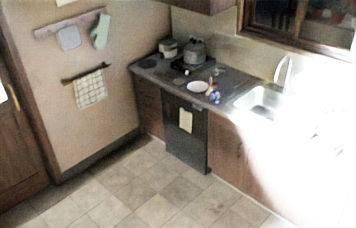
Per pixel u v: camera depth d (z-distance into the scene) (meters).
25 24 2.495
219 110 2.680
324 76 2.585
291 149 2.328
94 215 3.028
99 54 3.065
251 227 2.849
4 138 2.812
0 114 2.696
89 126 3.315
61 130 3.098
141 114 3.690
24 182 3.111
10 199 3.076
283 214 2.864
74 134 3.223
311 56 2.599
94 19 2.887
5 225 2.989
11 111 2.751
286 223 2.863
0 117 2.717
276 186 2.668
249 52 2.991
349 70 2.427
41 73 2.738
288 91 2.843
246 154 2.750
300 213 2.614
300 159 2.365
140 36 3.324
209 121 2.898
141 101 3.563
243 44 2.999
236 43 3.049
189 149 3.248
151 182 3.308
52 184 3.352
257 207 3.009
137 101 3.623
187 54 3.133
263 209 2.989
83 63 2.982
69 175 3.382
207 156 3.156
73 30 2.729
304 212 2.577
